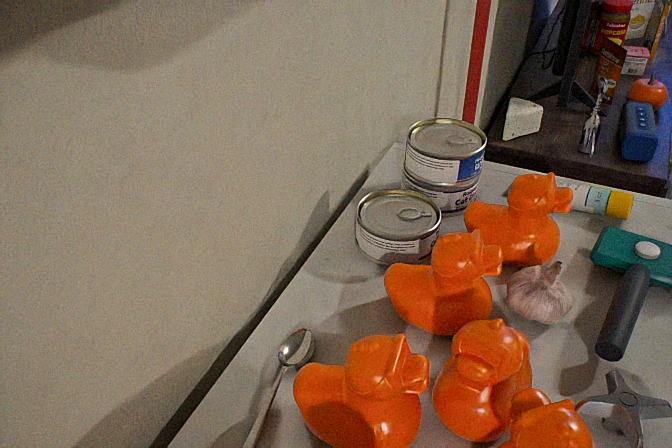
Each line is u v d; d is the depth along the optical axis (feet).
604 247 2.061
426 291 1.825
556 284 1.869
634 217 2.337
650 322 1.915
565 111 5.607
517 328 1.894
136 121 1.303
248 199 1.838
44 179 1.117
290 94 1.921
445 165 2.213
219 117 1.588
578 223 2.307
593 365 1.782
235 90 1.626
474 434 1.535
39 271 1.159
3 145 1.021
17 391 1.183
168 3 1.305
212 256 1.727
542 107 5.668
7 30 0.977
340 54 2.202
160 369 1.624
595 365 1.783
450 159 2.199
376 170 2.589
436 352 1.818
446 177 2.241
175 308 1.618
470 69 3.607
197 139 1.522
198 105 1.492
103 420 1.453
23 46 1.010
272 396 1.653
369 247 2.112
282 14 1.755
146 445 1.653
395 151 2.710
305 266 2.114
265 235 2.003
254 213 1.895
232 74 1.595
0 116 1.003
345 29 2.188
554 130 5.333
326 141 2.280
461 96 4.320
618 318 1.764
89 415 1.401
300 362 1.770
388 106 2.858
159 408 1.668
